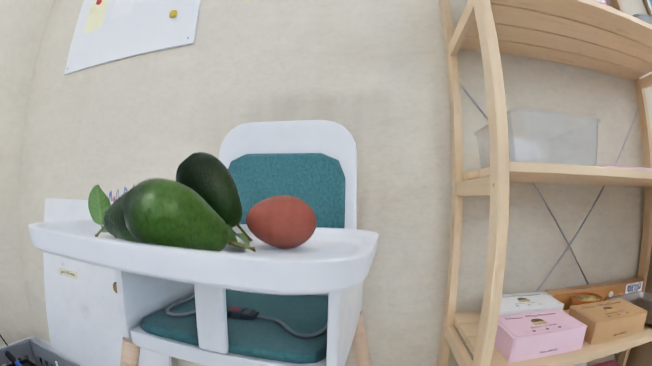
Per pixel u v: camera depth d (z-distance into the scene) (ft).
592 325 1.598
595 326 1.559
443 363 2.540
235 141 2.550
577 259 2.530
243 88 3.018
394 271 2.802
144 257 0.885
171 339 1.530
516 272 2.634
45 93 3.484
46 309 3.205
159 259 0.874
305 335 1.587
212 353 1.446
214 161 1.419
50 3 3.514
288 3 2.969
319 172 2.380
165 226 0.934
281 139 2.478
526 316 1.941
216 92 3.059
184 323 1.660
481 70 2.699
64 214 3.274
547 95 2.595
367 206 2.843
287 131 2.470
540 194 2.548
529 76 2.624
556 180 2.074
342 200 2.350
